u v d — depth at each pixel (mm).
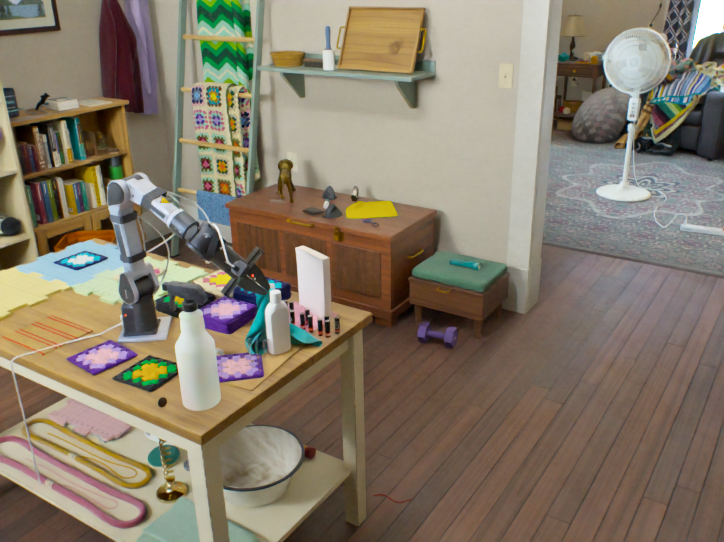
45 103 3883
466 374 3212
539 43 3242
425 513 2402
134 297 1911
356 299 3697
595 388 3088
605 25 7757
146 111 4574
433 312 3791
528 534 2306
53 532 2351
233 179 4308
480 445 2736
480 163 3626
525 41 3274
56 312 2129
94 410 2577
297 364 1826
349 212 3762
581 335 3529
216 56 4226
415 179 3868
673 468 2593
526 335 3539
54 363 1852
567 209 5312
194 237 1747
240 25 4099
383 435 2806
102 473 2262
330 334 1956
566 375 3189
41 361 1863
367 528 2343
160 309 2106
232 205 3936
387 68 3561
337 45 3707
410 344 3475
